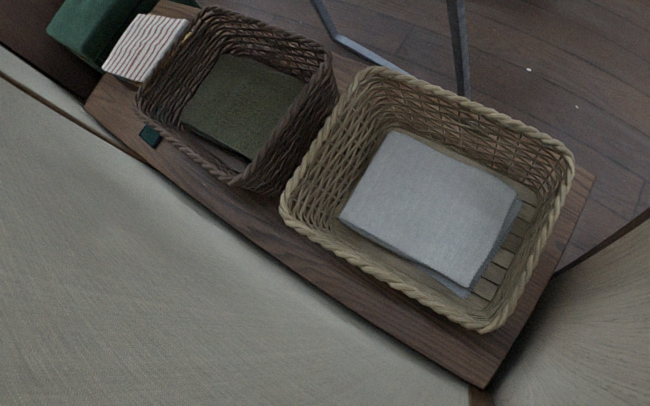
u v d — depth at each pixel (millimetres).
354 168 752
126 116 1039
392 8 1244
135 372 147
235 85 860
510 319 627
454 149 731
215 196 869
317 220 718
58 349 122
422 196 690
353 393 295
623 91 940
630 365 200
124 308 197
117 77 1088
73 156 459
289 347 322
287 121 671
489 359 618
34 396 89
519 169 650
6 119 358
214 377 191
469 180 679
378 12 1255
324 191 707
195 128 868
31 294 139
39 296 143
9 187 218
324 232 709
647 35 950
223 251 564
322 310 596
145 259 301
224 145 832
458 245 652
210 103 861
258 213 825
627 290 288
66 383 108
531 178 648
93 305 175
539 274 633
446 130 696
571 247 888
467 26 1146
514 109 1032
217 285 372
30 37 1232
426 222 680
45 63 1348
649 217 314
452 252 652
